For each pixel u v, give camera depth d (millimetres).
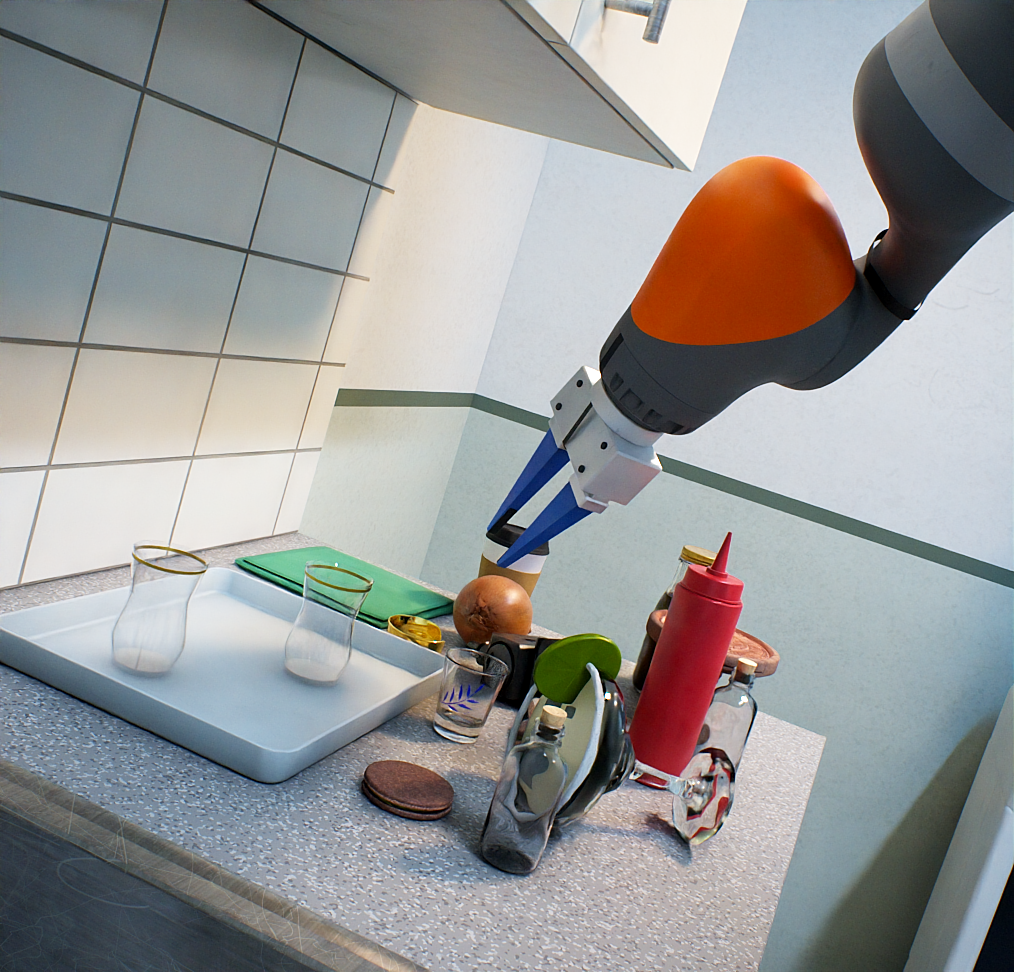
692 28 1066
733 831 908
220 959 603
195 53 957
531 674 1027
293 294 1218
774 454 1682
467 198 1561
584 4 808
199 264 1053
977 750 1609
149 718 781
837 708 1666
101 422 999
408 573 1811
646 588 1746
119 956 621
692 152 1212
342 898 656
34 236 859
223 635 991
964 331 1597
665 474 1732
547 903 717
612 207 1743
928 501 1618
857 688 1656
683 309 840
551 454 992
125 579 1065
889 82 723
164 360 1052
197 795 721
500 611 1123
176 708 772
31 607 936
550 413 1784
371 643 1052
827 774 1673
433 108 1389
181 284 1039
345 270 1303
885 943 1656
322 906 643
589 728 799
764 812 965
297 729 850
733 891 807
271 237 1146
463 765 881
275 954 594
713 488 1710
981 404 1593
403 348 1529
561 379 1777
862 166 1631
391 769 807
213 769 760
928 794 1631
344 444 1461
